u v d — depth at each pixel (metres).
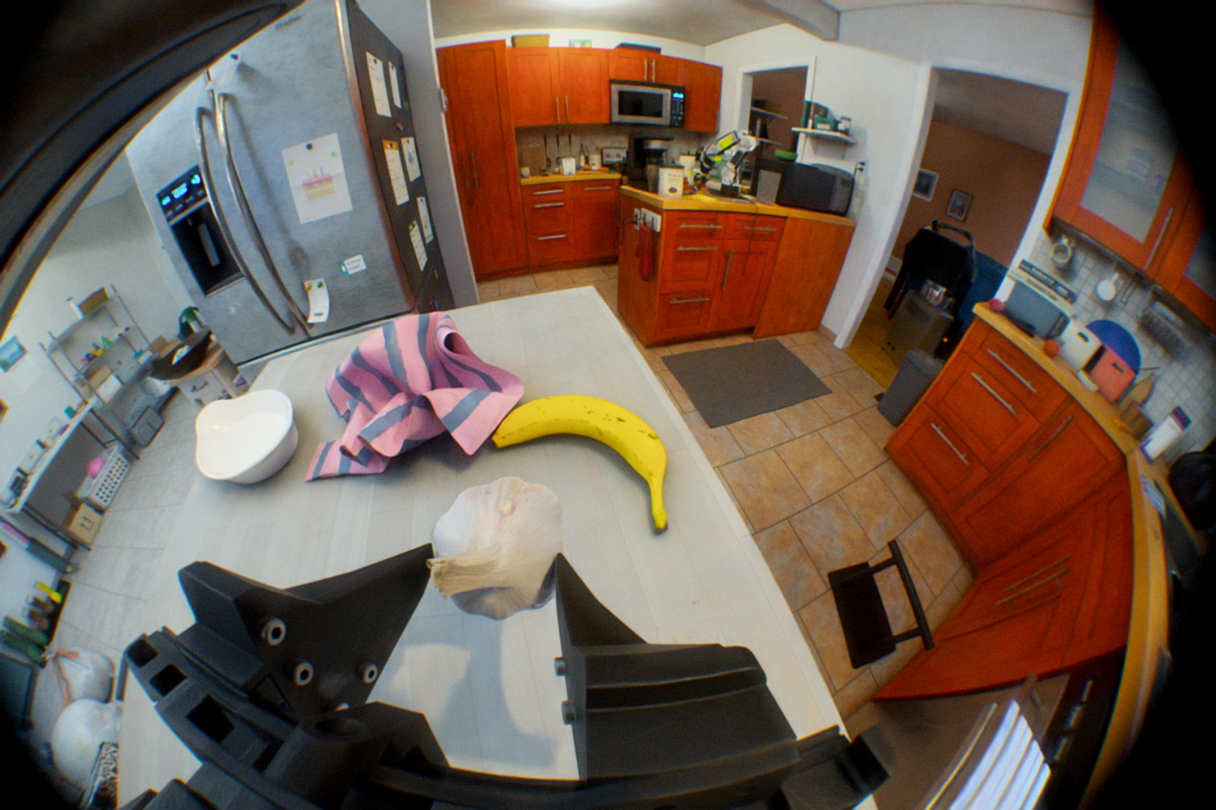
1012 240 1.343
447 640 0.164
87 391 0.843
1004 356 0.552
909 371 1.188
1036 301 0.458
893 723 0.304
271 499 0.235
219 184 0.480
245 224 0.540
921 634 0.473
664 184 1.268
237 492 0.236
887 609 0.717
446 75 1.539
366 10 0.614
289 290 0.793
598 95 2.067
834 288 1.847
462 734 0.120
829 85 1.177
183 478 1.200
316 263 0.776
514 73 1.801
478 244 2.563
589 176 2.351
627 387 0.339
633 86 2.006
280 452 0.257
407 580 0.089
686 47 1.993
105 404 0.999
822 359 1.833
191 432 1.529
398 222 0.900
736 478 1.245
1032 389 0.436
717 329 1.877
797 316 1.953
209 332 0.782
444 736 0.117
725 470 1.280
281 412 0.314
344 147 0.589
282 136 0.491
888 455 1.220
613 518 0.232
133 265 1.350
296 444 0.289
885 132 1.012
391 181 0.829
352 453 0.225
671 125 2.307
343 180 0.649
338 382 0.286
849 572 0.855
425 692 0.137
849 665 0.623
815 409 1.503
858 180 1.344
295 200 0.626
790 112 2.538
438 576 0.070
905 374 1.217
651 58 1.861
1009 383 0.540
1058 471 0.339
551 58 1.765
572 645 0.054
